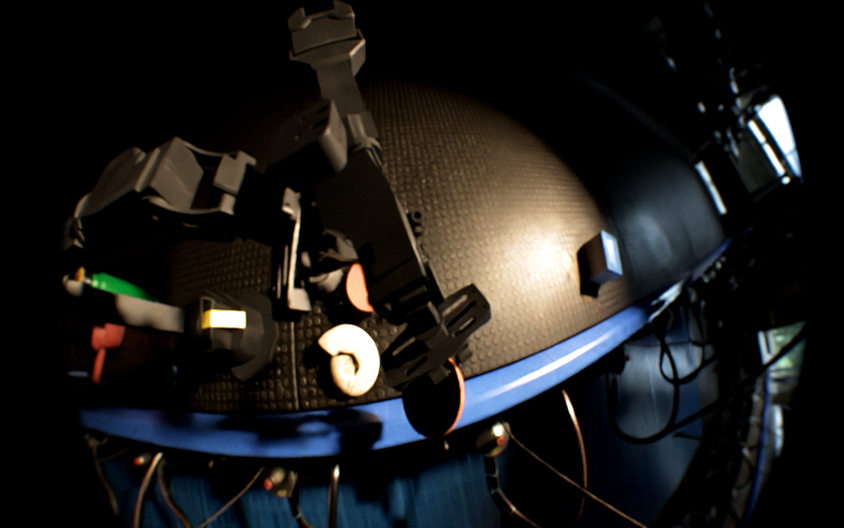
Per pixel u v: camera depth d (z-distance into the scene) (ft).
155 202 0.189
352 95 0.543
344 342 1.316
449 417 0.949
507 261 1.899
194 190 0.290
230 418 1.065
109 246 0.172
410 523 3.047
